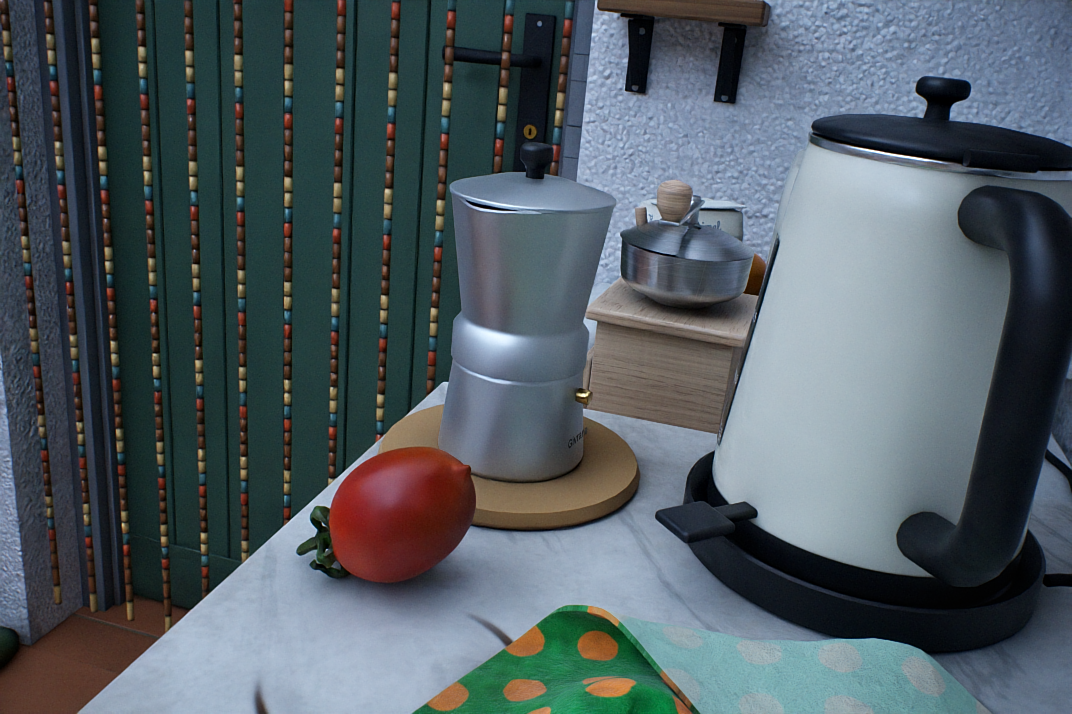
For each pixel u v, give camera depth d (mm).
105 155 1356
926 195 393
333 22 1366
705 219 818
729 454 479
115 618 1751
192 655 382
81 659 1640
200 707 355
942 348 402
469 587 444
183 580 1763
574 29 1247
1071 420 840
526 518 494
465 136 1364
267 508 1662
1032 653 436
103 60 1484
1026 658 432
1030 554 482
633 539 499
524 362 505
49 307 1563
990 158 378
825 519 432
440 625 415
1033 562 473
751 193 1099
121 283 1602
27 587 1627
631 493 537
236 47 1247
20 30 1409
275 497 1650
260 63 1415
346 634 404
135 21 1449
